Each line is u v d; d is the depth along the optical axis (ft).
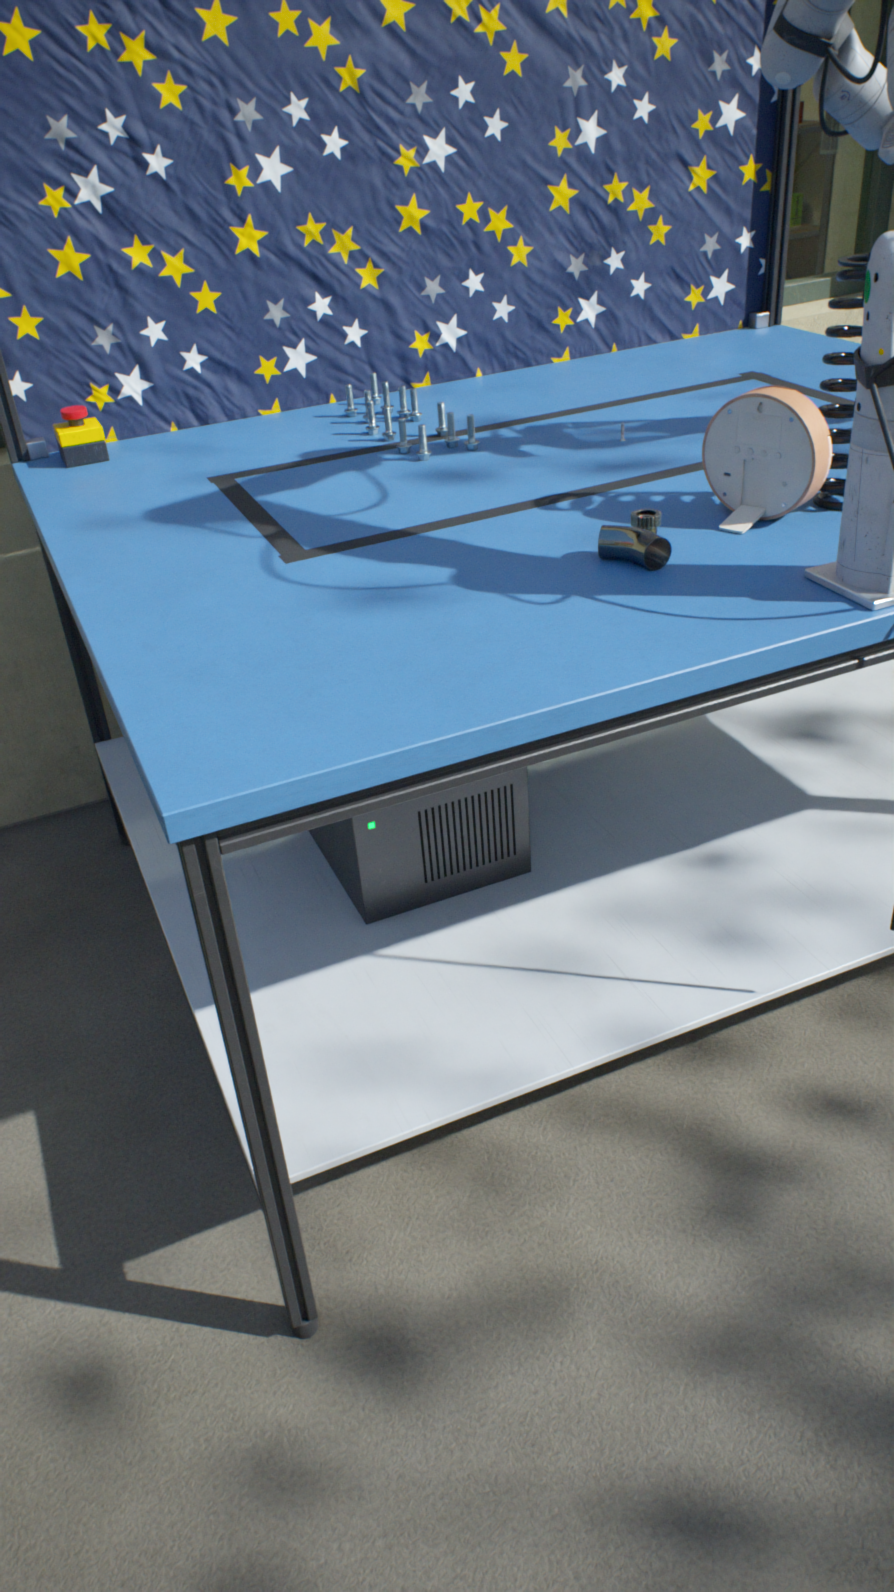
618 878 5.589
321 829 5.791
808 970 4.953
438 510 5.118
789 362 6.836
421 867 5.394
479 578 4.429
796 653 3.820
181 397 6.507
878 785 6.098
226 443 6.279
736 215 7.305
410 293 6.735
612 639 3.895
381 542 4.834
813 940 5.112
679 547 4.542
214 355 6.472
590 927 5.296
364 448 6.008
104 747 7.064
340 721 3.553
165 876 5.880
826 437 4.480
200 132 5.949
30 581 7.150
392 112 6.256
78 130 5.743
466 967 5.128
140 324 6.252
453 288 6.819
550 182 6.756
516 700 3.583
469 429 5.794
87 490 5.741
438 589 4.368
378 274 6.615
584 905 5.434
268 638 4.107
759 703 6.925
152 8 5.634
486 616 4.129
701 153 7.031
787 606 4.011
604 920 5.331
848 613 3.927
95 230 5.967
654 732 6.730
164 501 5.507
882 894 5.344
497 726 3.482
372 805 3.478
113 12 5.582
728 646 3.787
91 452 6.100
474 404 6.585
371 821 5.158
